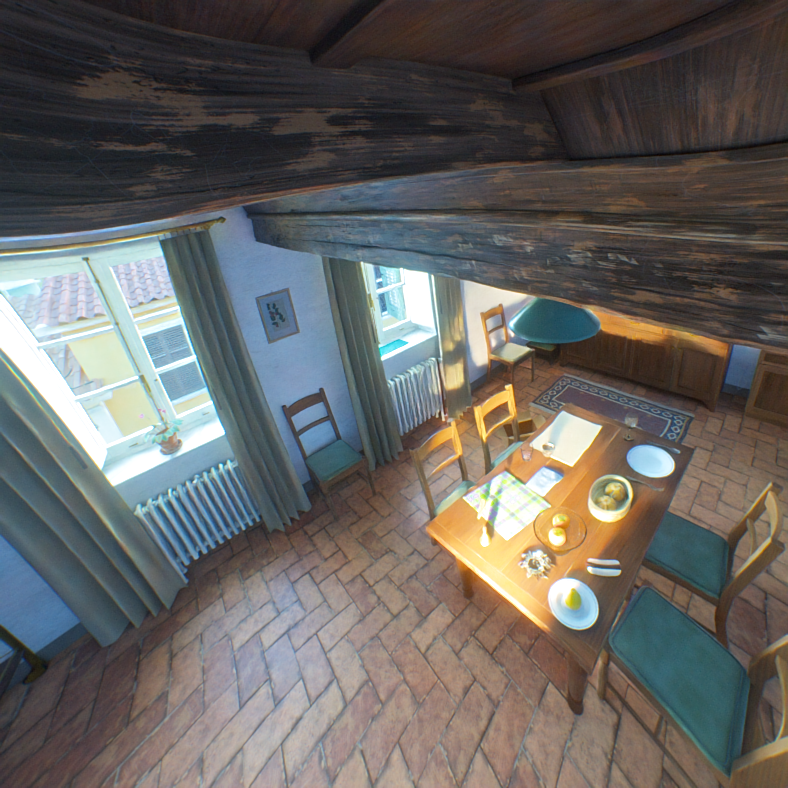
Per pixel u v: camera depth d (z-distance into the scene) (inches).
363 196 43.47
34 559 64.73
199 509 92.73
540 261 29.64
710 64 13.81
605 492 67.13
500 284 33.71
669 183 19.02
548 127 20.60
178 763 60.85
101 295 77.40
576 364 177.98
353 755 57.36
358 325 106.47
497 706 60.00
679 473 69.59
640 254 23.07
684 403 135.02
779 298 17.95
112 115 7.94
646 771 53.72
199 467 91.12
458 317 138.19
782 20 12.08
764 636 65.92
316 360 111.54
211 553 95.50
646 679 49.59
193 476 90.30
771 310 18.53
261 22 8.55
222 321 82.66
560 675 62.74
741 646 64.71
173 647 74.92
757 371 113.35
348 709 61.92
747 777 41.05
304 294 104.65
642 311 24.33
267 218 75.75
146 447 89.59
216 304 78.12
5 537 62.28
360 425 115.35
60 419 63.55
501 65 15.00
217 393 83.44
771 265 17.75
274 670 68.45
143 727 65.44
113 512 71.15
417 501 110.06
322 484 98.60
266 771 57.83
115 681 72.12
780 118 14.21
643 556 54.79
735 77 13.77
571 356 171.76
